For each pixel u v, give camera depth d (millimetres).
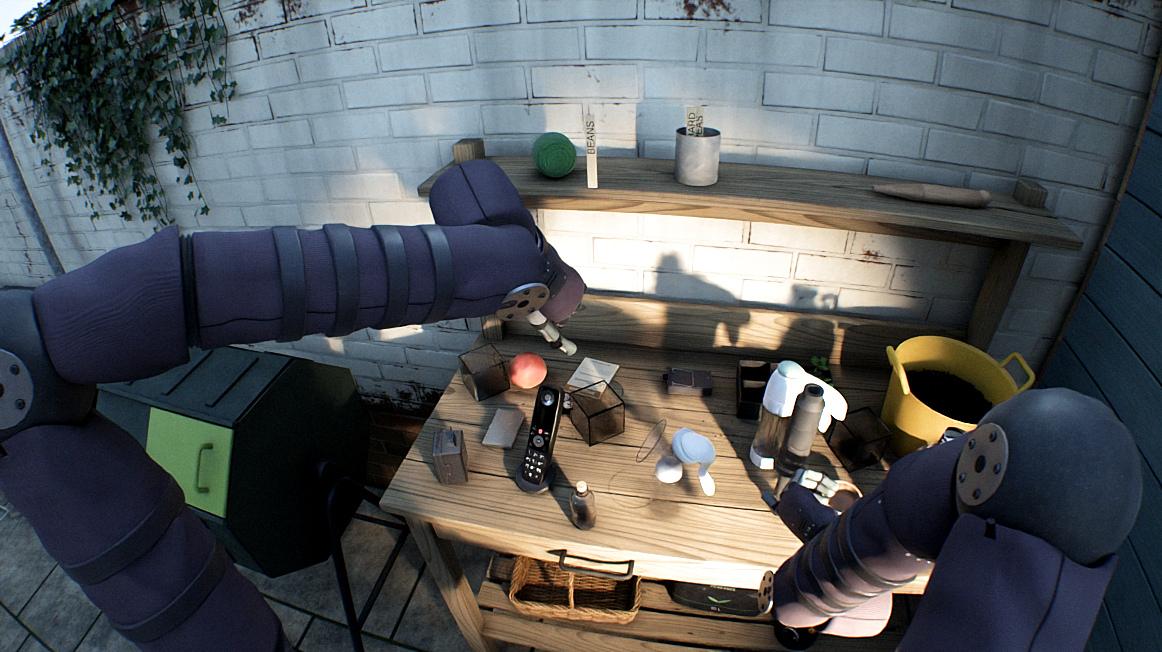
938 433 810
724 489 894
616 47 922
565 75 974
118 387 1017
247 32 1031
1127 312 745
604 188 873
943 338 952
